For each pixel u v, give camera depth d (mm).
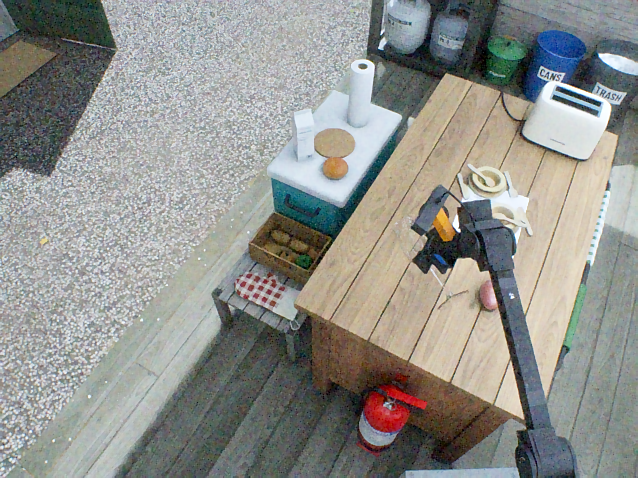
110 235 2611
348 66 3482
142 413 2083
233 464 1976
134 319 2336
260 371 2202
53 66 3446
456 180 1735
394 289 1480
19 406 2078
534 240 1593
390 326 1409
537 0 3105
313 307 1439
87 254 2539
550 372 1338
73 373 2175
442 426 1741
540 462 785
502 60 3200
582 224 1635
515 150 1827
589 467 1982
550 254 1563
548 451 791
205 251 2563
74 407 2086
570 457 789
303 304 1444
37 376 2159
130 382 2159
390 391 1450
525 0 3145
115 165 2899
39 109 3179
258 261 2170
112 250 2557
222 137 3049
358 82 1947
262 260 2141
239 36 3667
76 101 3225
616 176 2932
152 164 2908
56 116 3140
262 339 2289
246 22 3776
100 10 3261
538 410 830
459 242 1031
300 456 2001
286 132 3087
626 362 2251
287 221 2176
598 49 2883
